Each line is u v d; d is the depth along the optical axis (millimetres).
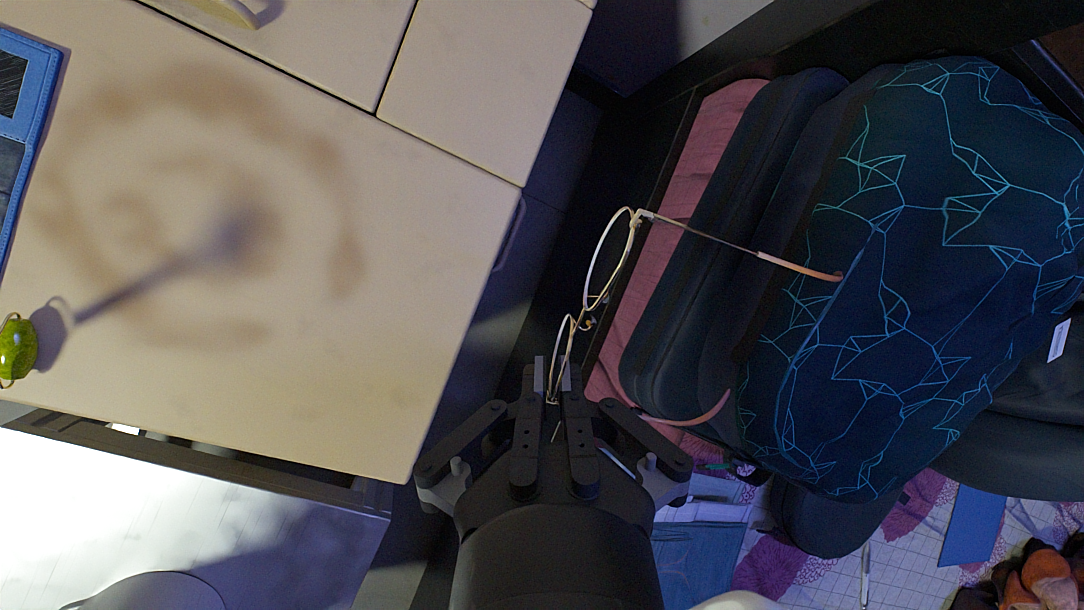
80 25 302
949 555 807
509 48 386
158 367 348
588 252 776
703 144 597
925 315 325
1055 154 308
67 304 325
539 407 234
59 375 330
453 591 150
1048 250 305
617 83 878
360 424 401
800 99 456
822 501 599
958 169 324
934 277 319
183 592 520
